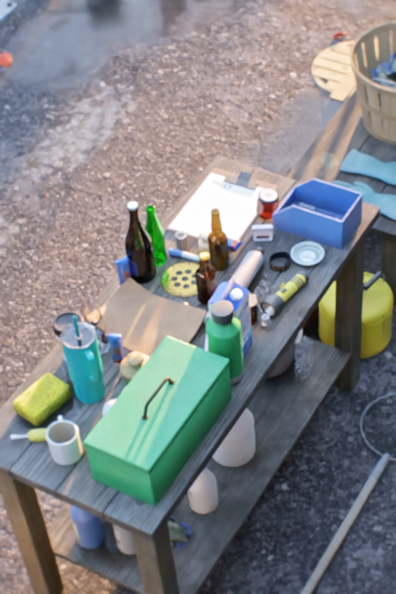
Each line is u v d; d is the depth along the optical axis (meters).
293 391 4.233
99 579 4.036
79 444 3.310
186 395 3.248
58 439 3.355
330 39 5.941
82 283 4.945
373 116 4.704
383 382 4.514
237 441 3.932
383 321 4.490
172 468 3.230
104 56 5.959
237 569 4.030
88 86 5.808
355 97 4.970
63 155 5.483
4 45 6.070
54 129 5.609
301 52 5.886
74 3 6.272
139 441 3.156
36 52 6.011
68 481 3.291
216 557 3.814
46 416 3.423
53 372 3.549
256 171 4.079
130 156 5.451
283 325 3.617
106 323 3.648
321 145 4.785
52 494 3.296
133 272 3.726
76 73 5.878
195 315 3.619
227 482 3.999
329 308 4.483
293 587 3.974
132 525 3.187
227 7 6.173
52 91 5.799
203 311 3.614
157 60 5.912
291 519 4.146
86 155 5.473
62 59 5.960
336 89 5.665
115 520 3.212
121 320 3.662
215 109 5.636
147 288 3.750
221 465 4.045
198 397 3.241
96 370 3.310
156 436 3.164
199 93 5.722
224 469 4.033
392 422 4.390
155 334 3.618
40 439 3.365
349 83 5.689
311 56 5.860
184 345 3.365
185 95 5.718
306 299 3.681
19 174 5.414
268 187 4.017
